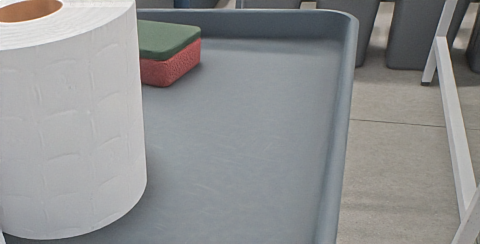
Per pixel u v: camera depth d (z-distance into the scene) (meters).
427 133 1.868
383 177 1.703
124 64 0.252
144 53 0.419
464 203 1.242
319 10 0.444
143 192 0.319
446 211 1.537
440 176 1.668
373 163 1.771
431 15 2.085
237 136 0.355
